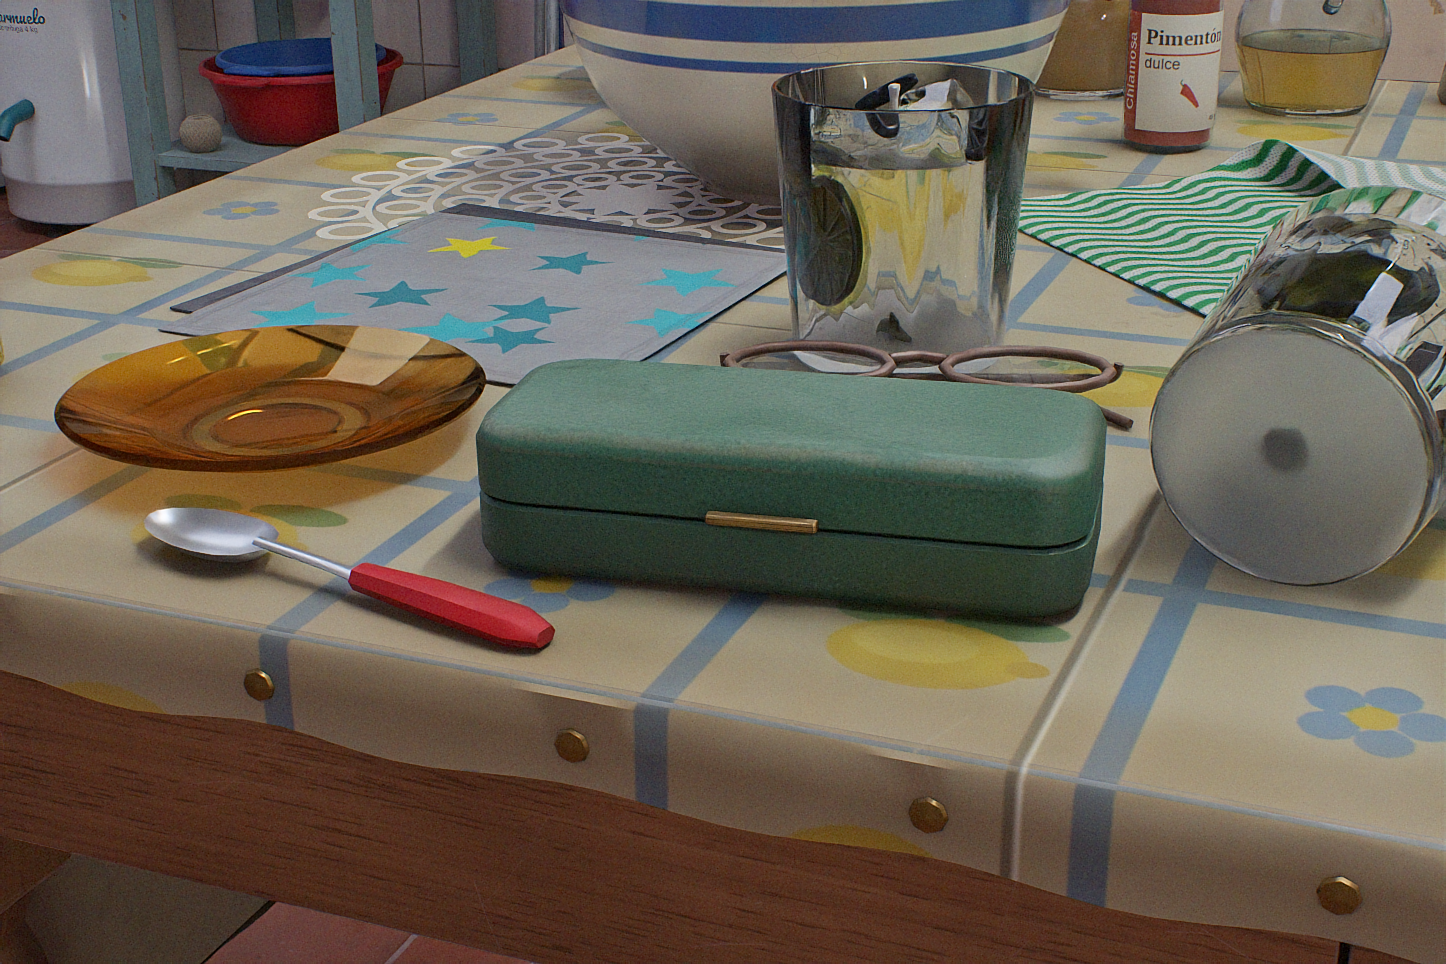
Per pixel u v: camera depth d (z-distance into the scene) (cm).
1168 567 51.7
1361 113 102.5
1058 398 51.6
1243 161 89.2
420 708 47.7
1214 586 50.6
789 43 78.1
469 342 69.2
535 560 51.3
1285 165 88.7
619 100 84.7
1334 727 43.9
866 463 48.2
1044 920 50.5
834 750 43.8
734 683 46.2
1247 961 48.7
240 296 74.8
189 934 100.5
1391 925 40.1
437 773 56.4
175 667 50.3
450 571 52.2
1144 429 61.0
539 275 76.6
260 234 83.9
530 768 47.2
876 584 49.2
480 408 63.7
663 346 68.8
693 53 79.6
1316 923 40.8
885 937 52.5
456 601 48.6
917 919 51.9
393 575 49.9
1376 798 41.1
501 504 51.2
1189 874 41.4
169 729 59.8
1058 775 42.2
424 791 56.8
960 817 43.1
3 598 51.9
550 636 48.0
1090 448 48.8
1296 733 43.6
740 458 49.0
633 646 48.0
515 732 47.0
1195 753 42.9
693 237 81.7
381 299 74.2
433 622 49.4
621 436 49.8
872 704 45.1
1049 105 105.7
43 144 368.1
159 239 83.4
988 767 42.7
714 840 53.5
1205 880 41.3
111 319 73.1
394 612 50.0
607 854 55.1
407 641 48.5
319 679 48.7
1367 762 42.4
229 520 54.2
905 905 51.9
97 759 61.4
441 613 48.7
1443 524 54.0
